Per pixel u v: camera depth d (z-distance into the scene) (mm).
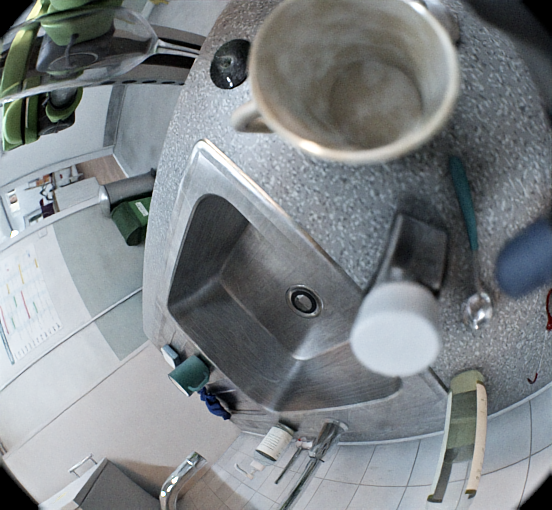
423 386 191
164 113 1438
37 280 919
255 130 119
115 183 1476
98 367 953
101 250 1409
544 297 87
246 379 477
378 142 130
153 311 553
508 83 55
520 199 87
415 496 121
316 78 107
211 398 588
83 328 1026
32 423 357
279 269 465
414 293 63
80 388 787
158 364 759
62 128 292
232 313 564
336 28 69
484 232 114
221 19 134
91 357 959
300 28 65
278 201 199
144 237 1606
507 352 121
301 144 75
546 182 65
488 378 140
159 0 801
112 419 500
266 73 76
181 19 938
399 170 136
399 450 234
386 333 61
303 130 89
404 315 56
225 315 551
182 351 579
